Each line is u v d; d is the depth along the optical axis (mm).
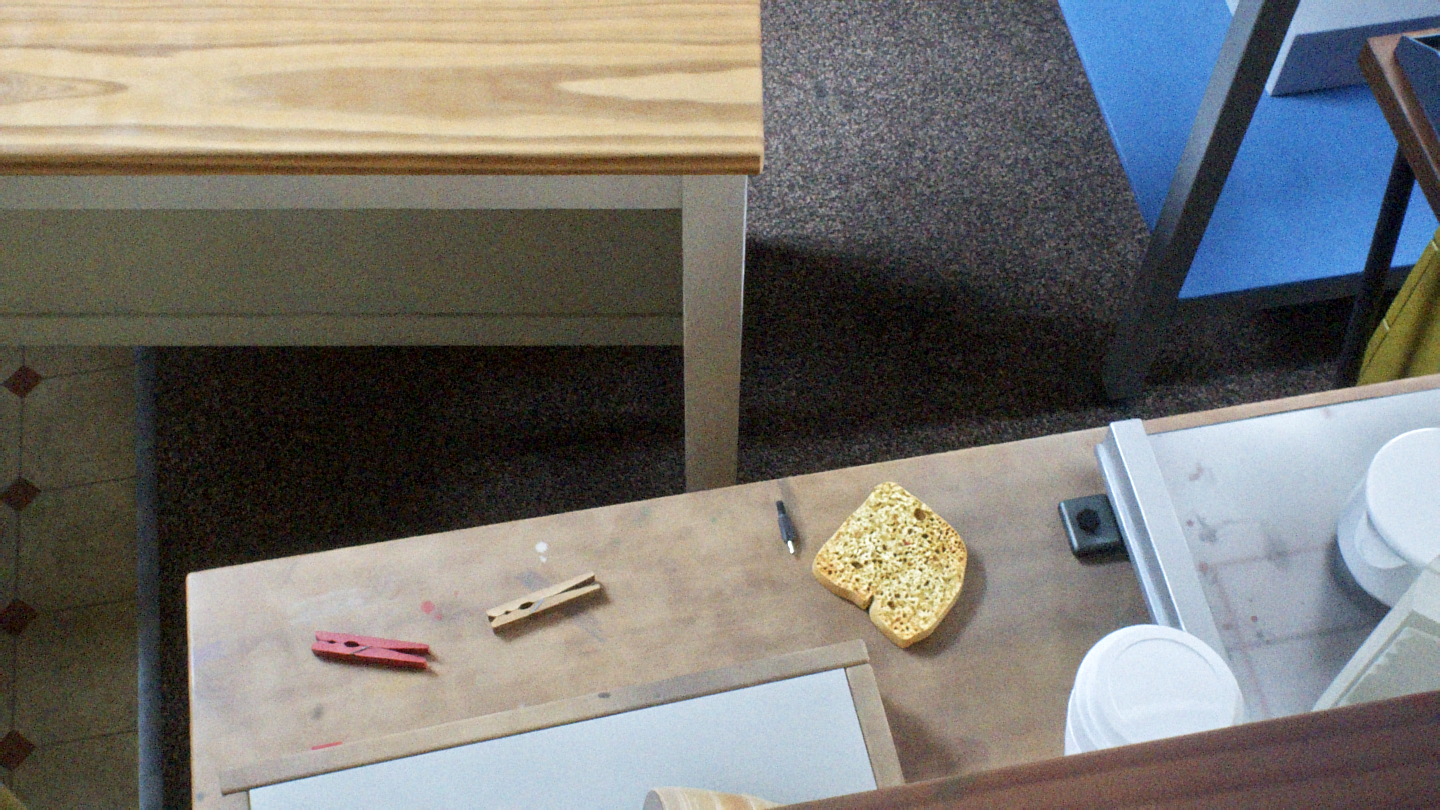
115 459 2118
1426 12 2054
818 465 2117
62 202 1288
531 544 1122
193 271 1875
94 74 1252
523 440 2135
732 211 1290
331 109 1235
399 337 1975
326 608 1098
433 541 1123
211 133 1223
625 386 2176
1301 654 1048
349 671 1075
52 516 2076
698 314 1406
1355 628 1058
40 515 2077
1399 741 467
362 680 1072
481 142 1219
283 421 2148
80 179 1265
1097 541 1111
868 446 2131
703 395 1513
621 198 1286
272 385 2176
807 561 1116
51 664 1976
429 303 1928
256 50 1264
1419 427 1133
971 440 2136
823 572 1096
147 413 2151
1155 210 2034
